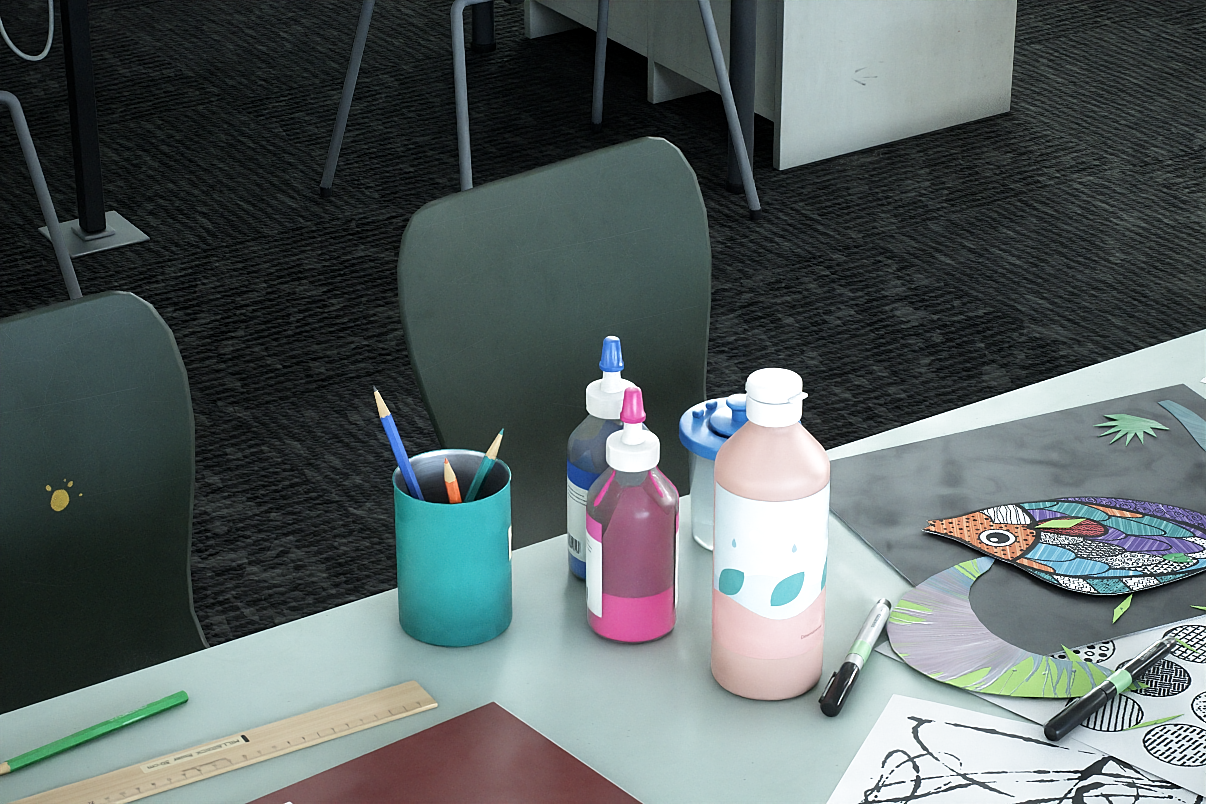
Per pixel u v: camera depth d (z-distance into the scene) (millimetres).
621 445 1866
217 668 1886
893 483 2108
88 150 4059
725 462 1794
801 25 4264
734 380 3711
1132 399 2229
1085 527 2045
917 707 1841
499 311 2448
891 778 1770
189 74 4723
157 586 2293
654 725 1824
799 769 1780
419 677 1875
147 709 1830
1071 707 1817
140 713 1827
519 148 4429
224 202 4241
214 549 3322
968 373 3728
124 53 4813
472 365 2436
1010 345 3803
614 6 4624
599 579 1896
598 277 2510
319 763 1787
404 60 4780
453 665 1889
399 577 1912
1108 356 3773
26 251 4082
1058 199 4245
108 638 2278
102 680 2275
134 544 2277
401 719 1831
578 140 4458
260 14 4987
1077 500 2082
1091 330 3843
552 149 4425
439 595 1890
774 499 1779
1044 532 2038
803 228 4151
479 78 4703
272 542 3336
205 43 4856
